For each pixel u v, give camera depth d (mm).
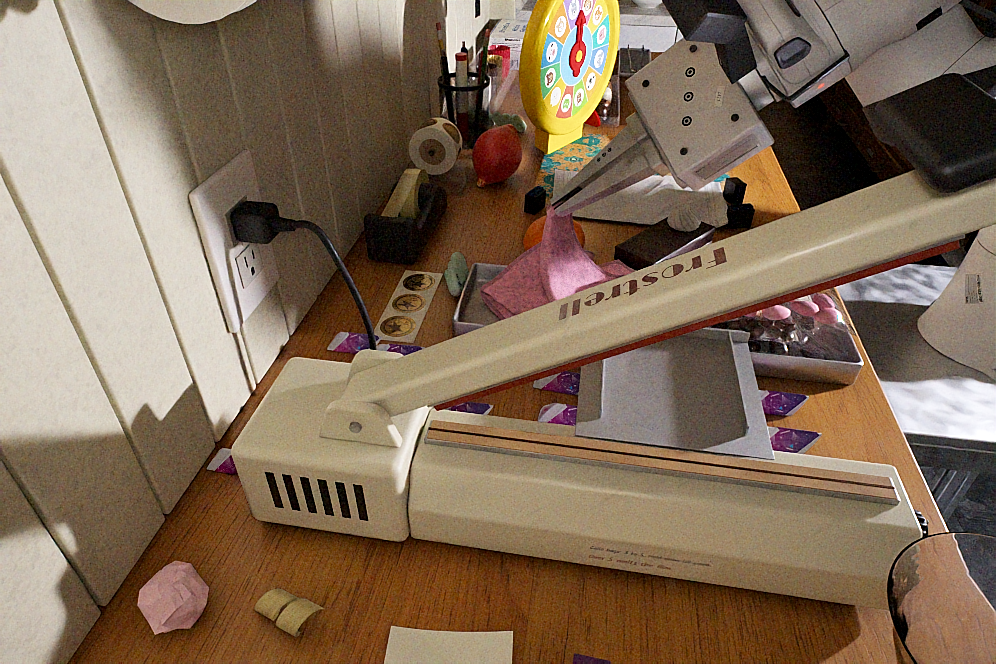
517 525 419
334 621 408
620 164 596
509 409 560
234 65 495
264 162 554
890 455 519
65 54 339
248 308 539
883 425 545
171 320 455
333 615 411
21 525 342
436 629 404
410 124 969
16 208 321
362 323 660
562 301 377
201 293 482
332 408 404
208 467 504
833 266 302
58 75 336
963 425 738
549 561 442
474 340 395
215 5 309
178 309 457
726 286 318
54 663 375
